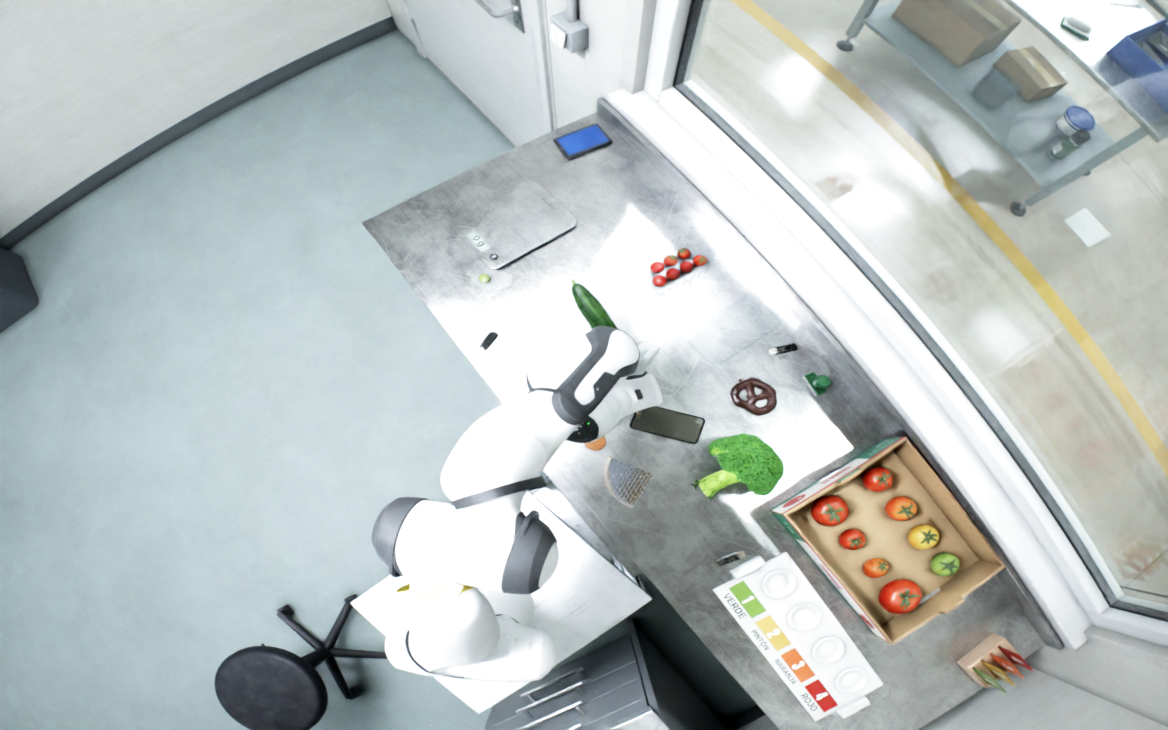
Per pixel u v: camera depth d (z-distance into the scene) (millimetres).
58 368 2295
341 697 2049
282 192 2389
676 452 1287
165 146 2456
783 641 1204
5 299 2160
